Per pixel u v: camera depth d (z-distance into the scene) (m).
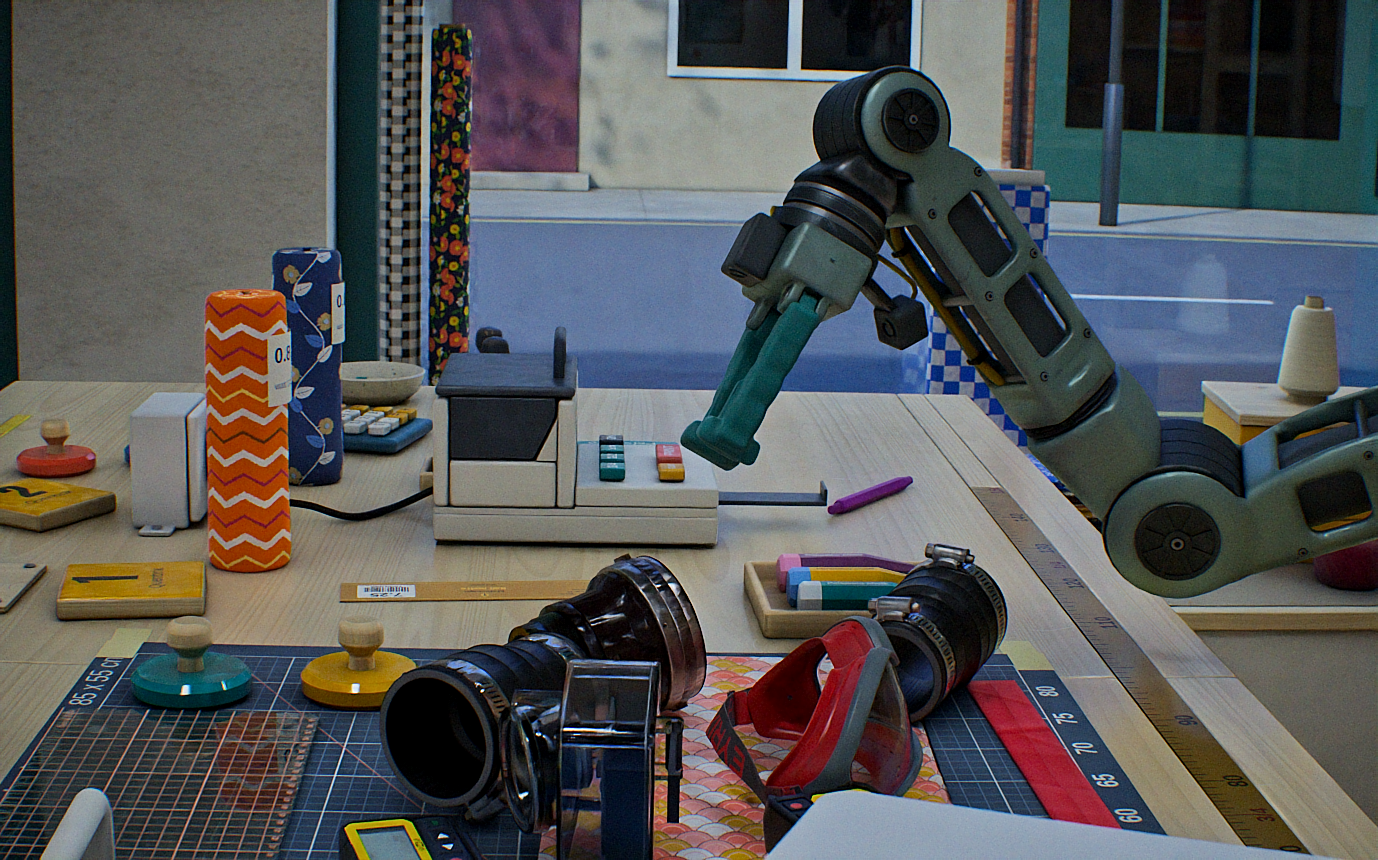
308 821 0.990
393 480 1.742
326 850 0.956
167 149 3.252
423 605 1.376
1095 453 1.241
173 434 1.537
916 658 1.231
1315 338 3.216
